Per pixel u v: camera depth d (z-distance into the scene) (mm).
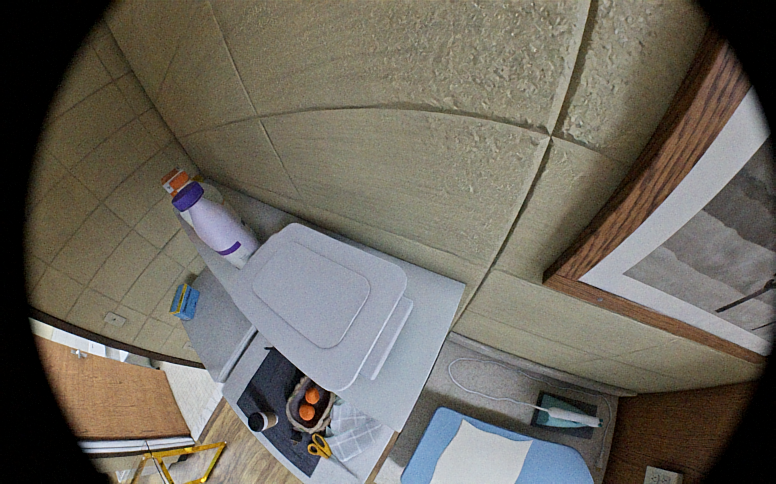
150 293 646
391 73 133
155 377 1035
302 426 428
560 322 296
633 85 59
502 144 141
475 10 75
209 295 797
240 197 605
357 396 245
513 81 101
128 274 522
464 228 242
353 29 109
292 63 151
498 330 460
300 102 193
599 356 321
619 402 453
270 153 313
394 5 87
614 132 86
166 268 728
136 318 566
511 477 337
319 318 187
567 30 60
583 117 93
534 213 174
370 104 165
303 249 244
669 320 130
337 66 142
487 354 649
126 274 512
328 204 360
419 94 139
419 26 95
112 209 408
